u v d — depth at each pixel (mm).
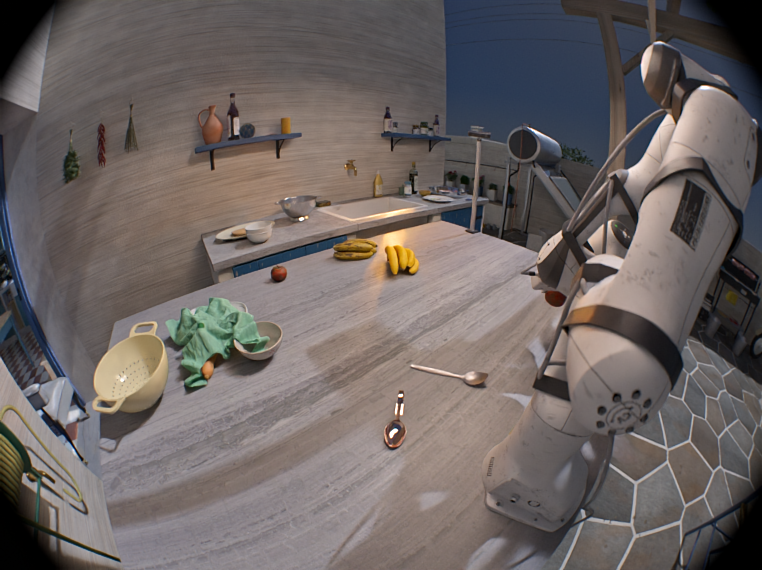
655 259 134
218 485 332
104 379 390
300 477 380
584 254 358
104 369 405
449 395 555
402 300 901
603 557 399
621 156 994
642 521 446
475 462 406
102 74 505
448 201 2119
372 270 1098
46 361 708
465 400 540
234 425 459
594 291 208
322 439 457
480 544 262
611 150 1031
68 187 673
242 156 1454
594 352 155
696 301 106
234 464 380
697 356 1328
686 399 999
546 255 414
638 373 118
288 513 315
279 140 1521
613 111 908
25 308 502
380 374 615
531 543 239
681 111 95
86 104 530
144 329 699
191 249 1451
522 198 4358
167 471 320
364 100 1826
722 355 1136
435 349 690
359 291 951
